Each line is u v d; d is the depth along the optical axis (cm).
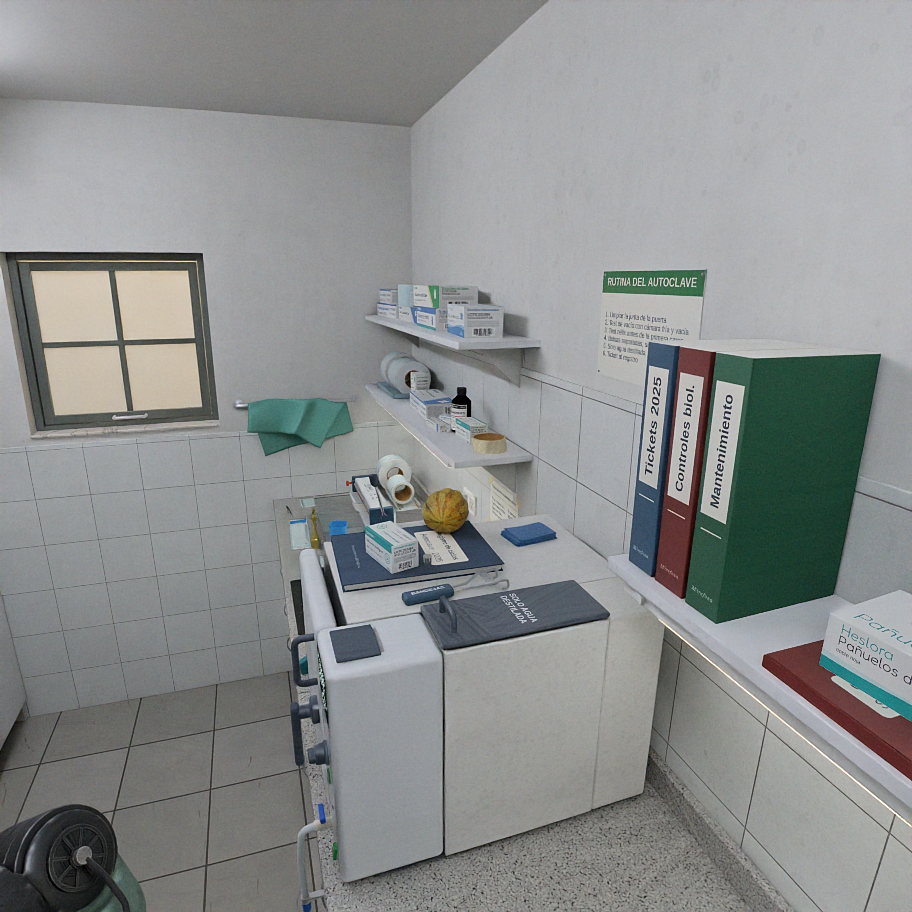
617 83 111.1
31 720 252.6
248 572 270.7
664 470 75.8
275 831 203.8
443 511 120.5
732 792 96.3
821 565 72.7
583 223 126.9
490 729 93.9
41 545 238.7
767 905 87.4
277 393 255.1
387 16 140.8
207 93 199.1
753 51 81.1
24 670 248.9
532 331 154.4
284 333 249.7
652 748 116.2
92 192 214.1
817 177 73.9
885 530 68.7
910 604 58.7
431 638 91.2
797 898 84.5
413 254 256.7
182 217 226.0
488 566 110.8
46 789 217.6
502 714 93.9
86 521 242.1
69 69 173.2
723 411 64.9
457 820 96.8
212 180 226.1
